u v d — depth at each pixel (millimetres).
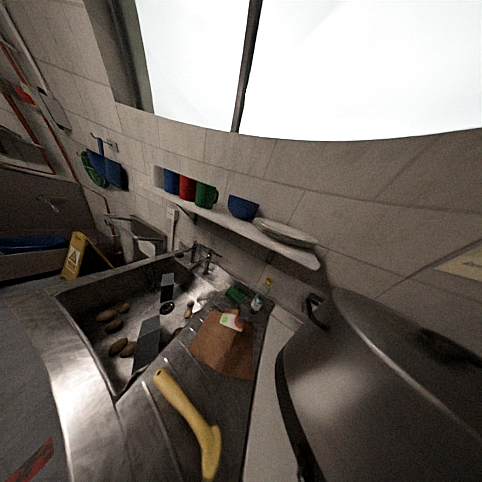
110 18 812
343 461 277
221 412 363
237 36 567
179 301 791
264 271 643
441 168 347
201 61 648
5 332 1052
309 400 318
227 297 683
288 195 495
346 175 406
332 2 451
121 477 295
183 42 676
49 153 1365
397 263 409
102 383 359
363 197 401
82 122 1106
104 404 339
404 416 214
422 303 415
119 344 543
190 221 833
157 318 585
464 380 222
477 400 206
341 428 271
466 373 234
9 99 1197
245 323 506
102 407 337
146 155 869
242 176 570
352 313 277
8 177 1294
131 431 322
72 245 1297
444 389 205
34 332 422
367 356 235
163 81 781
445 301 399
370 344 230
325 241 474
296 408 347
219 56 611
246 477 323
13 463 751
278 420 388
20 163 1310
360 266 447
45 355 388
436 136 342
